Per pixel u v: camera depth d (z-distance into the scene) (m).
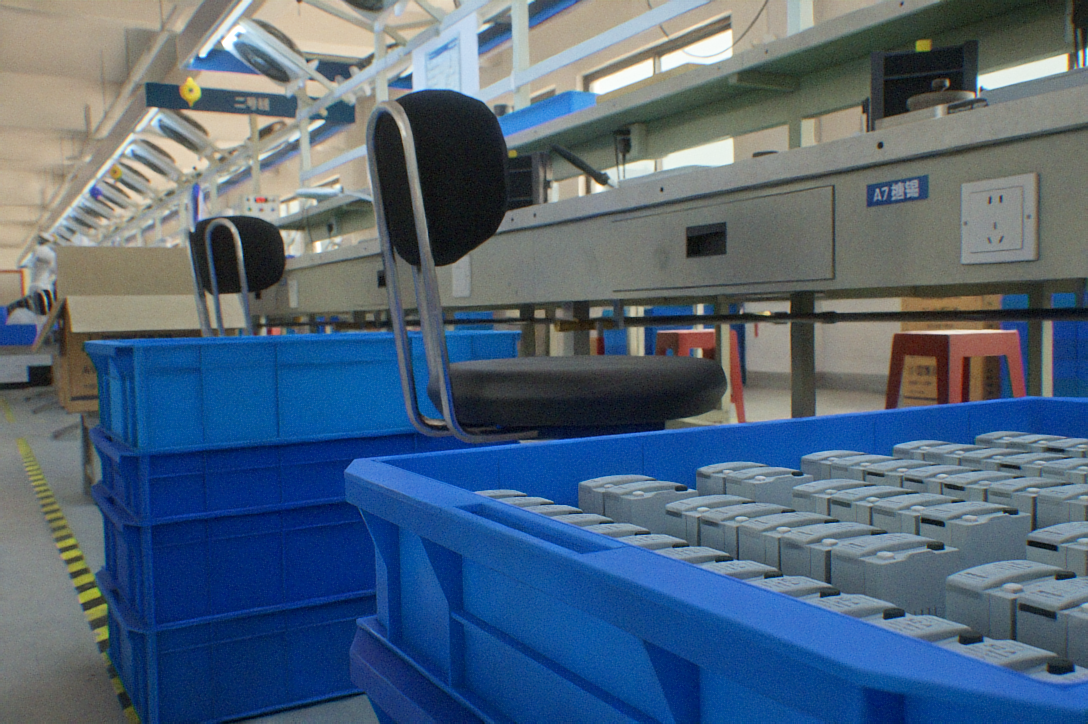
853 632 0.242
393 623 0.522
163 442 1.353
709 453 0.666
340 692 1.484
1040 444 0.722
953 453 0.687
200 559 1.382
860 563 0.408
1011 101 1.017
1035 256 1.017
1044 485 0.554
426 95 1.013
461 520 0.394
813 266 1.287
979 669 0.216
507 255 2.021
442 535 0.411
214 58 5.412
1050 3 1.750
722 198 1.439
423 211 1.012
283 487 1.435
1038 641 0.341
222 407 1.390
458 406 1.082
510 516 0.397
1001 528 0.477
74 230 13.895
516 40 3.410
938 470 0.599
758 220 1.373
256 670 1.426
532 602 0.397
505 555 0.362
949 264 1.112
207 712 1.395
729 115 2.484
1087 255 0.977
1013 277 1.046
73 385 3.059
